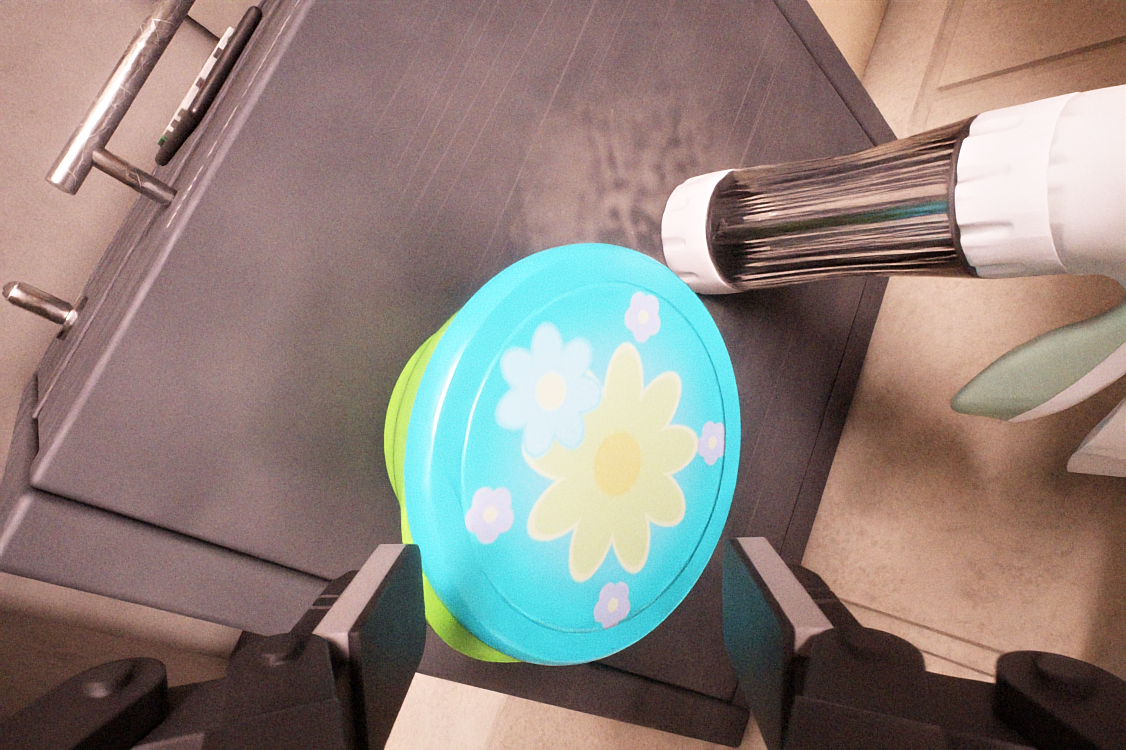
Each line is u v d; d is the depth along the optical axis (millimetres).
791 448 423
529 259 208
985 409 274
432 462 187
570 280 212
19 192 834
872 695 72
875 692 73
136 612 938
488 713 589
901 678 75
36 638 740
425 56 262
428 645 278
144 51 298
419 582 128
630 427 231
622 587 233
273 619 240
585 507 221
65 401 252
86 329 359
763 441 405
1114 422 237
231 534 230
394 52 254
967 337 431
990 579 365
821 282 431
